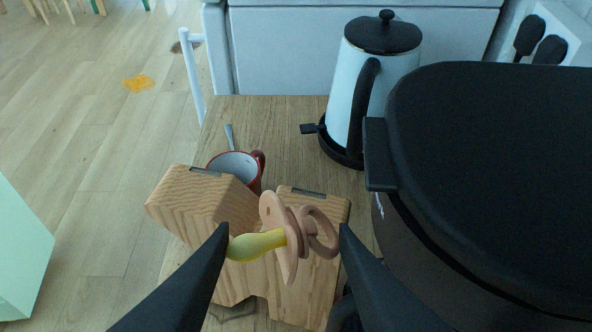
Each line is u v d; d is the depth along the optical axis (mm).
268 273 388
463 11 716
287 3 713
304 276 371
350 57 559
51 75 2556
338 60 597
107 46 2830
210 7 731
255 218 384
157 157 1978
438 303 211
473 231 174
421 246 195
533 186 191
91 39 2914
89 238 1626
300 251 178
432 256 190
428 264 197
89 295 1443
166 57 2701
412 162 204
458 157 206
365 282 129
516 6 721
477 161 204
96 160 1967
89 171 1911
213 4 740
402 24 568
